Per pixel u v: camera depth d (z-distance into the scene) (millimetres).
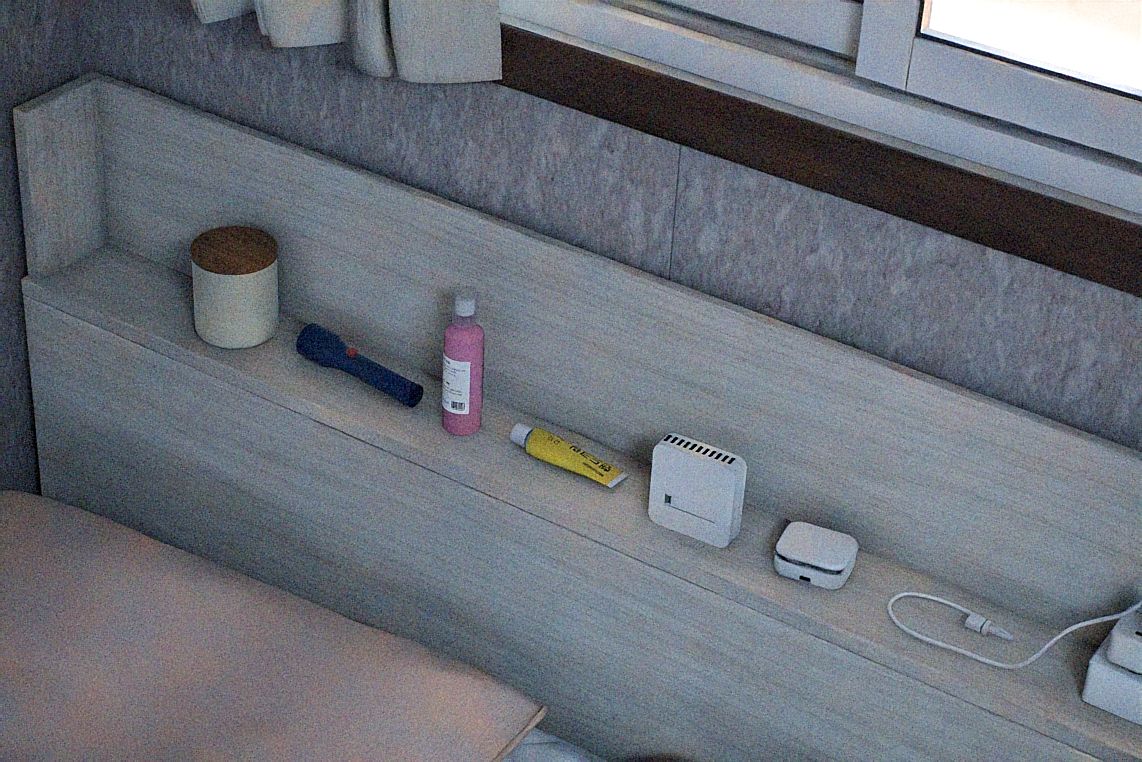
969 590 1873
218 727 1860
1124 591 1786
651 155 1890
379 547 2104
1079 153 1691
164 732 1866
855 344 1857
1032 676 1788
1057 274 1721
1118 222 1667
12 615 1922
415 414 2062
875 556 1912
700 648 1926
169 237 2245
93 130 2224
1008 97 1704
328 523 2130
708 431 1958
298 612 1968
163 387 2181
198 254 2107
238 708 1875
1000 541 1833
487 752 1907
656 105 1856
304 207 2119
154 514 2277
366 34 1881
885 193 1768
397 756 1837
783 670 1882
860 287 1829
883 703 1836
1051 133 1696
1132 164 1679
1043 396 1776
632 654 1976
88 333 2210
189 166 2184
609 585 1955
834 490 1908
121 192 2256
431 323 2091
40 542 2008
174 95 2184
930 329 1809
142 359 2180
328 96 2070
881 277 1813
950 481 1835
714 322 1902
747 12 1837
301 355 2137
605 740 2044
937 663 1796
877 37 1744
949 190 1734
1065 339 1742
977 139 1727
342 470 2086
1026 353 1768
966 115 1737
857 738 1869
